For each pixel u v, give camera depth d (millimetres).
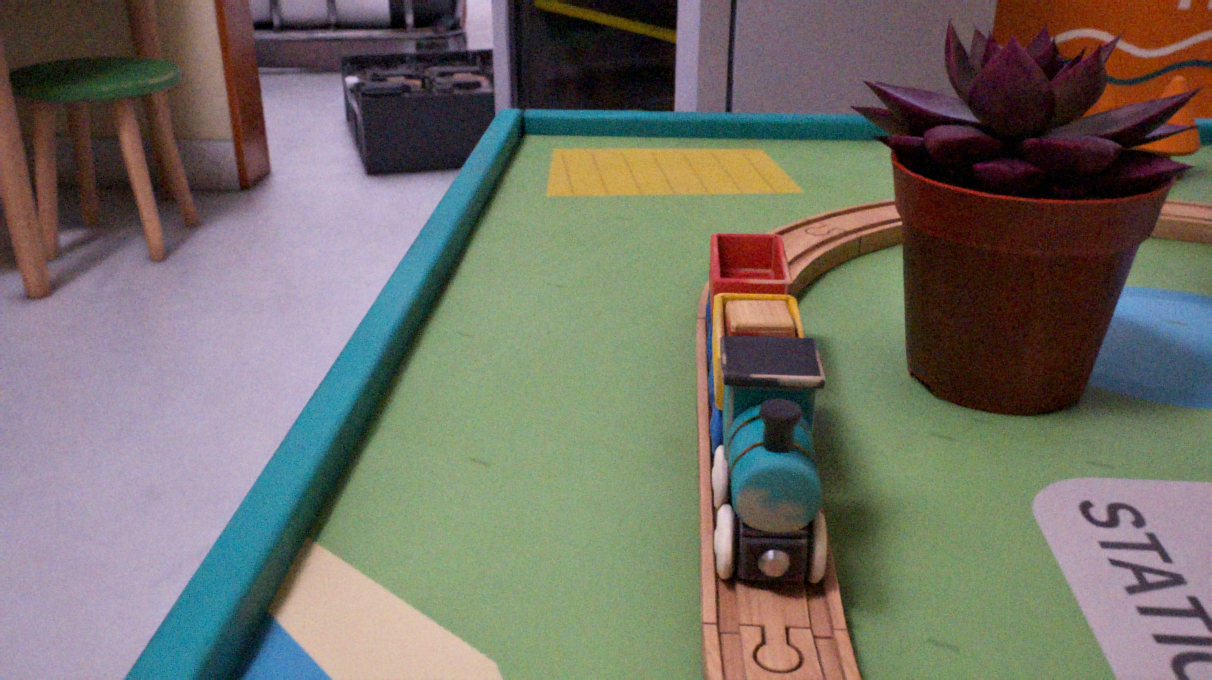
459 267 607
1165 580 357
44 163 1865
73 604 1082
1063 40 1586
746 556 327
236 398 1467
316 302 1761
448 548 372
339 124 2800
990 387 451
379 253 1962
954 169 478
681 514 390
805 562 327
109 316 1710
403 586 353
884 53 1329
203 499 1248
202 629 310
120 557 1151
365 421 446
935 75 1387
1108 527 384
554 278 592
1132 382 483
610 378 486
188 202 2065
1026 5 1571
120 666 1003
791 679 298
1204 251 630
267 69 3344
